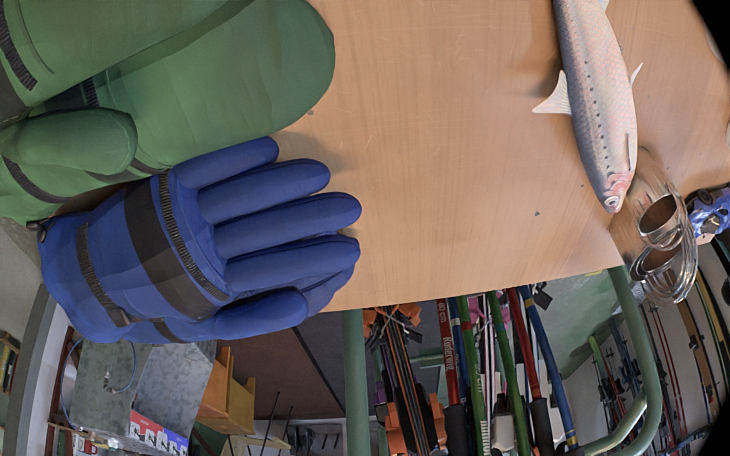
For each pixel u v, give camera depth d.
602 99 0.173
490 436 0.858
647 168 0.216
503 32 0.176
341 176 0.259
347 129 0.230
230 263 0.236
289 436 3.440
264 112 0.184
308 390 3.026
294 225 0.218
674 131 0.212
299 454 3.628
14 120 0.113
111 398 0.917
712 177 0.246
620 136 0.184
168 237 0.211
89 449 1.608
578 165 0.249
